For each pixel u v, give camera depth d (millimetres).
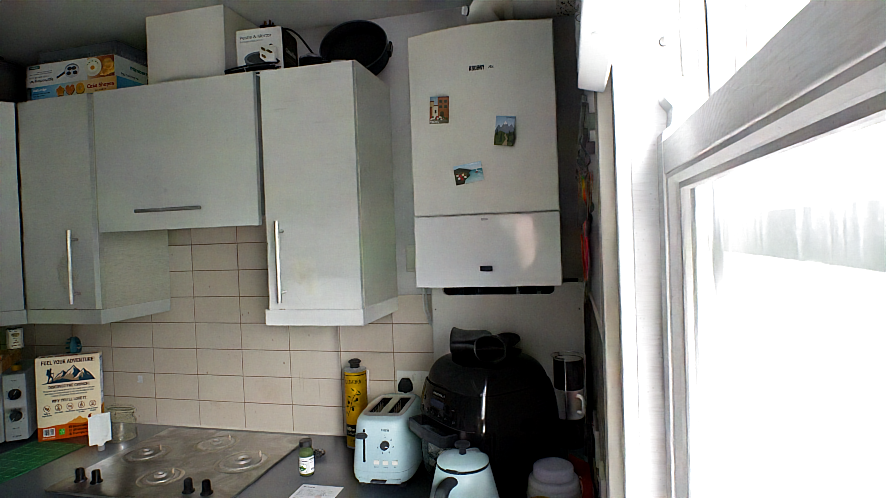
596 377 1277
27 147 1778
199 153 1622
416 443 1536
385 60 1746
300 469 1560
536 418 1309
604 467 1020
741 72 282
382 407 1663
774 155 281
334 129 1517
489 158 1416
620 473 648
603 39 452
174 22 1700
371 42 1811
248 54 1632
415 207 1467
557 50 1689
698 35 547
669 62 561
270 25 1653
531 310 1594
